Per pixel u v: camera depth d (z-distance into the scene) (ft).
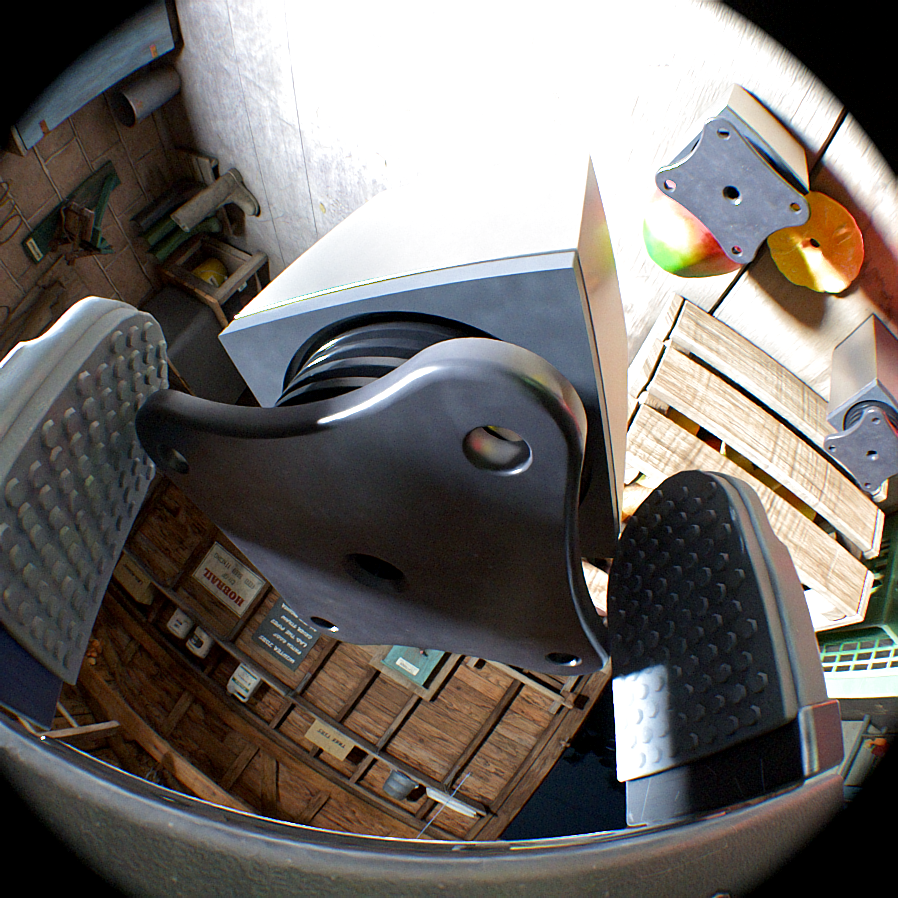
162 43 3.503
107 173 5.280
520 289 0.190
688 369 1.095
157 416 0.191
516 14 2.410
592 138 0.954
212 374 8.650
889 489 1.084
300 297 0.250
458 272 0.203
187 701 9.870
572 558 0.177
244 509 0.225
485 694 10.573
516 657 0.261
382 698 10.440
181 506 11.740
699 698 0.194
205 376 8.464
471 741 10.072
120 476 0.211
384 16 2.875
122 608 10.307
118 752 7.310
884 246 0.617
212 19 3.356
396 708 10.370
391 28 2.987
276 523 0.224
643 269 1.215
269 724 9.754
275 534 0.234
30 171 3.933
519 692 10.608
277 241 7.312
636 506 1.758
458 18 2.655
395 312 0.226
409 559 0.209
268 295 0.277
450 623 0.249
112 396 0.179
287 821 9.060
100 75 3.127
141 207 6.505
